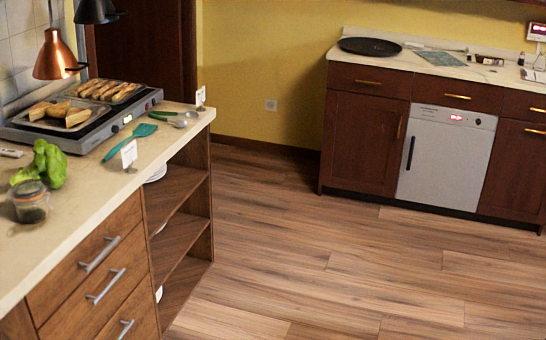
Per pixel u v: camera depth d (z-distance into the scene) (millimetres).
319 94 3347
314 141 3509
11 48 1773
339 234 2798
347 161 2967
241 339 2092
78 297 1349
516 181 2705
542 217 2738
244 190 3171
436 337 2124
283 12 3170
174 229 2164
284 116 3493
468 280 2468
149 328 1820
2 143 1673
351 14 3050
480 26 2845
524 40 2797
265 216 2927
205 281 2411
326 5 3070
